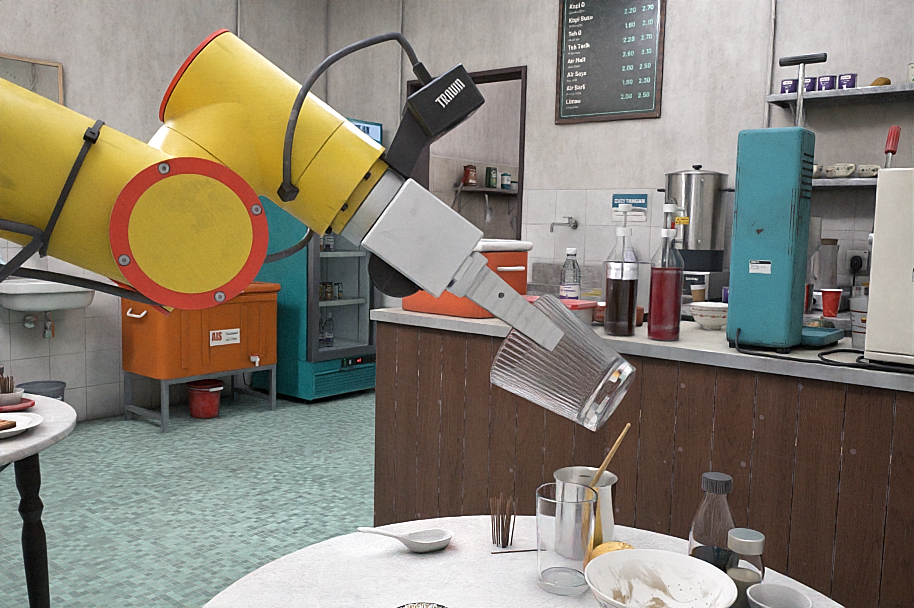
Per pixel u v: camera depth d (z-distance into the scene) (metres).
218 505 3.266
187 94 0.518
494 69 4.794
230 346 4.618
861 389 1.656
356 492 3.467
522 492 2.227
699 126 4.026
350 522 3.117
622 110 4.282
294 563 0.989
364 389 5.625
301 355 5.059
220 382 4.804
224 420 4.653
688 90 4.051
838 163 3.625
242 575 2.627
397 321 2.471
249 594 0.904
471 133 7.098
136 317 4.359
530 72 4.648
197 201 0.409
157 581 2.568
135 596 2.462
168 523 3.059
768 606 0.861
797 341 1.867
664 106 4.138
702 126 4.017
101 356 4.607
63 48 4.306
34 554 1.833
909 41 3.418
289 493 3.432
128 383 4.585
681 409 1.912
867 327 1.697
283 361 5.179
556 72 4.537
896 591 1.637
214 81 0.517
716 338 2.071
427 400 2.434
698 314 2.239
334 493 3.447
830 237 3.660
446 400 2.385
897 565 1.633
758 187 1.834
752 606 0.830
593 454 2.074
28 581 1.844
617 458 2.030
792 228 1.793
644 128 4.216
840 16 3.583
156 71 4.732
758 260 1.843
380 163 0.559
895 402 1.620
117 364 4.686
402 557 1.015
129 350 4.491
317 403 5.152
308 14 5.576
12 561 2.688
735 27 3.882
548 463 2.165
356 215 0.549
